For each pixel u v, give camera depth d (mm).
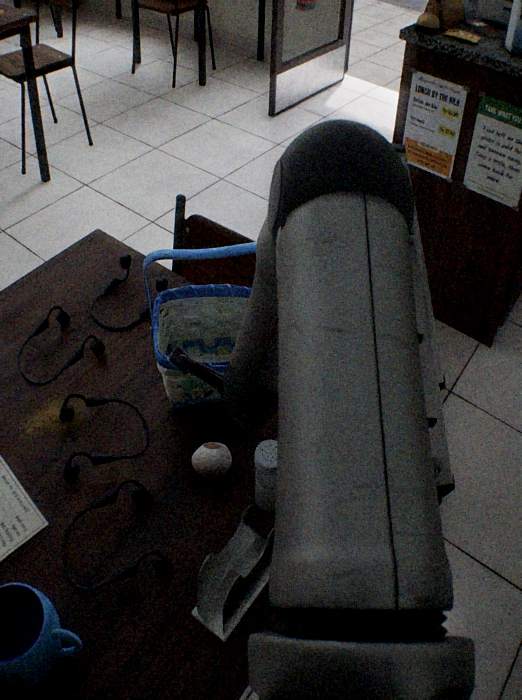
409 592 229
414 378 286
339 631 228
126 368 1017
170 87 4091
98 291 1164
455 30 1945
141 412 949
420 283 1396
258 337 508
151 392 981
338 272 298
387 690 212
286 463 277
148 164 3247
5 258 2582
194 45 4797
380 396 269
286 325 310
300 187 328
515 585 1582
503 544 1676
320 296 297
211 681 661
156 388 987
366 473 252
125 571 721
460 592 1568
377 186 322
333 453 259
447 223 2185
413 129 2112
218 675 667
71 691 641
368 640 227
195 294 975
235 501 840
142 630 700
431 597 233
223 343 1026
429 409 1600
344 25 4039
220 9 4729
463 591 1571
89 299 1145
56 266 1217
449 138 2037
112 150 3361
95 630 696
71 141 3438
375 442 258
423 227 2260
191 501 836
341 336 283
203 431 928
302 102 3974
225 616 678
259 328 498
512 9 1830
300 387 285
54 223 2795
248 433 929
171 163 3263
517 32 1815
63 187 3044
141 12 5288
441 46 1895
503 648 1454
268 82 4223
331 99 4041
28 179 3099
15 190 3013
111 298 1150
